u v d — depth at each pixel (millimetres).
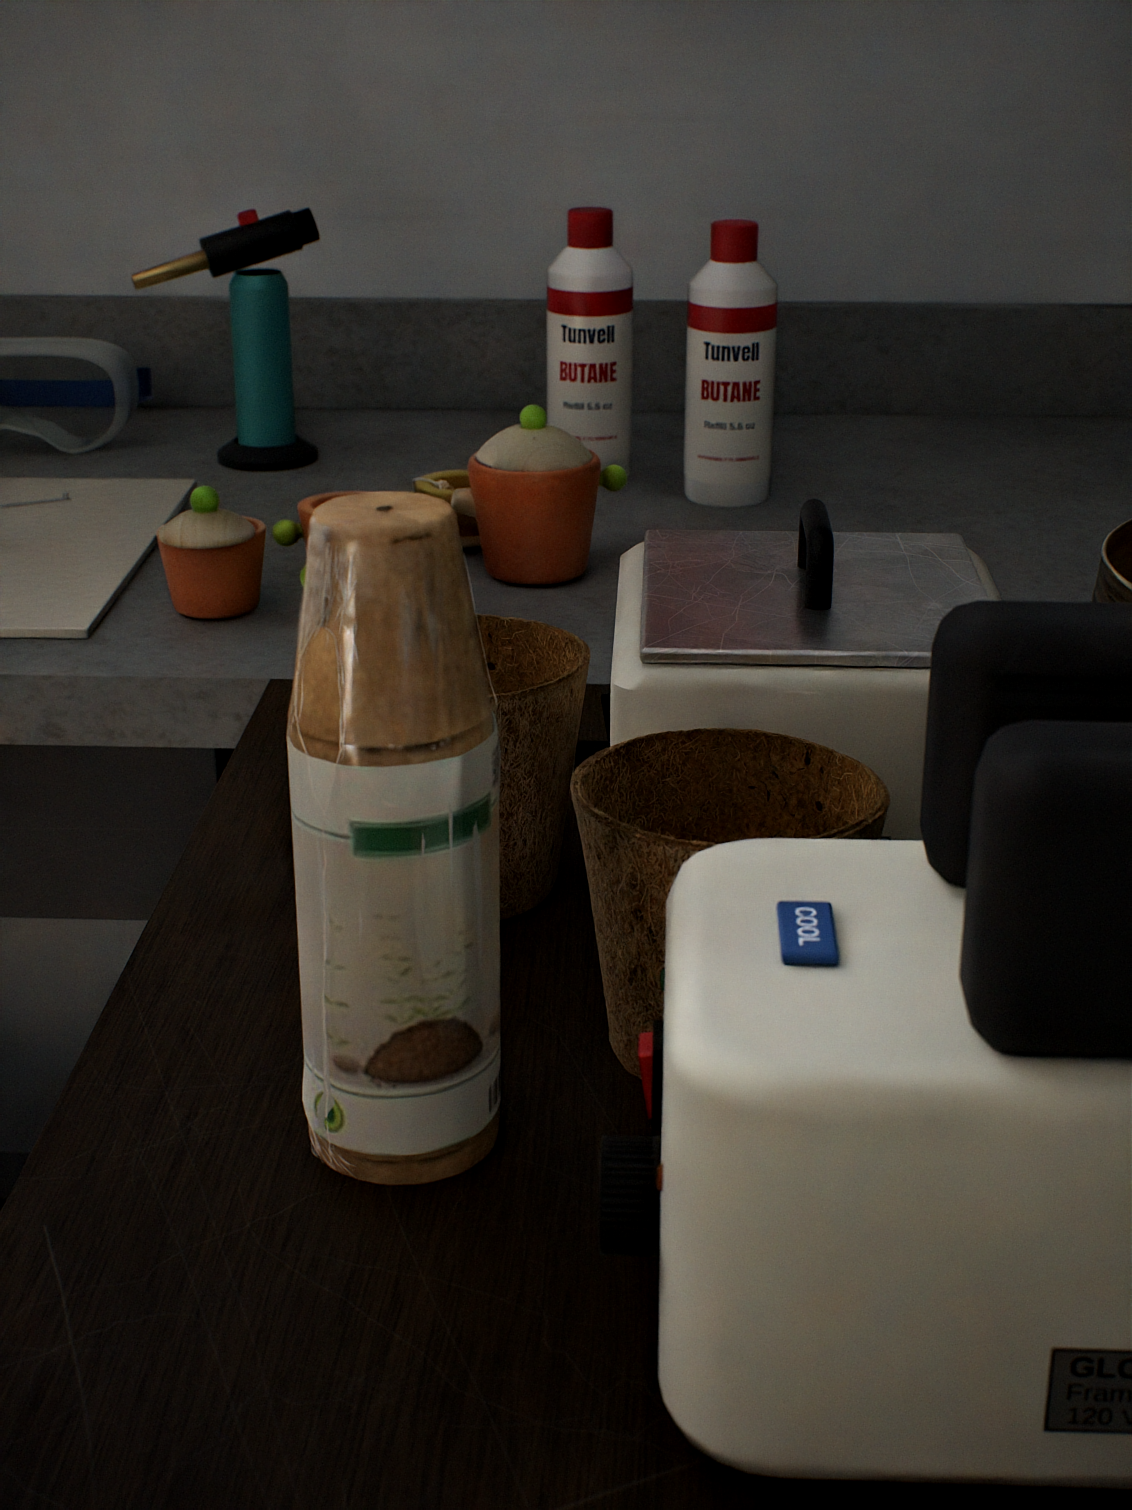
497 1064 658
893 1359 497
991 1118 472
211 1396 556
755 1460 511
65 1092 696
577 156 1538
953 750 544
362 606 584
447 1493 523
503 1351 573
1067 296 1559
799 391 1574
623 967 684
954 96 1510
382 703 590
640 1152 536
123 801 1132
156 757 1121
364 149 1543
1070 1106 471
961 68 1503
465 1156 651
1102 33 1489
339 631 588
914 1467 508
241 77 1528
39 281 1590
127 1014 744
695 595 801
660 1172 496
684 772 734
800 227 1549
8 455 1467
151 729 1071
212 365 1588
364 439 1509
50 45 1526
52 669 1069
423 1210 634
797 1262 488
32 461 1452
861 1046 485
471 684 603
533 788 788
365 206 1558
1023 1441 504
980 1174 477
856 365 1565
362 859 605
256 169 1552
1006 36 1493
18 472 1425
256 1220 629
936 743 549
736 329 1303
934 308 1547
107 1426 545
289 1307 591
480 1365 568
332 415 1577
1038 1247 483
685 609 786
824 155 1529
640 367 1573
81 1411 551
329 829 606
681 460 1455
